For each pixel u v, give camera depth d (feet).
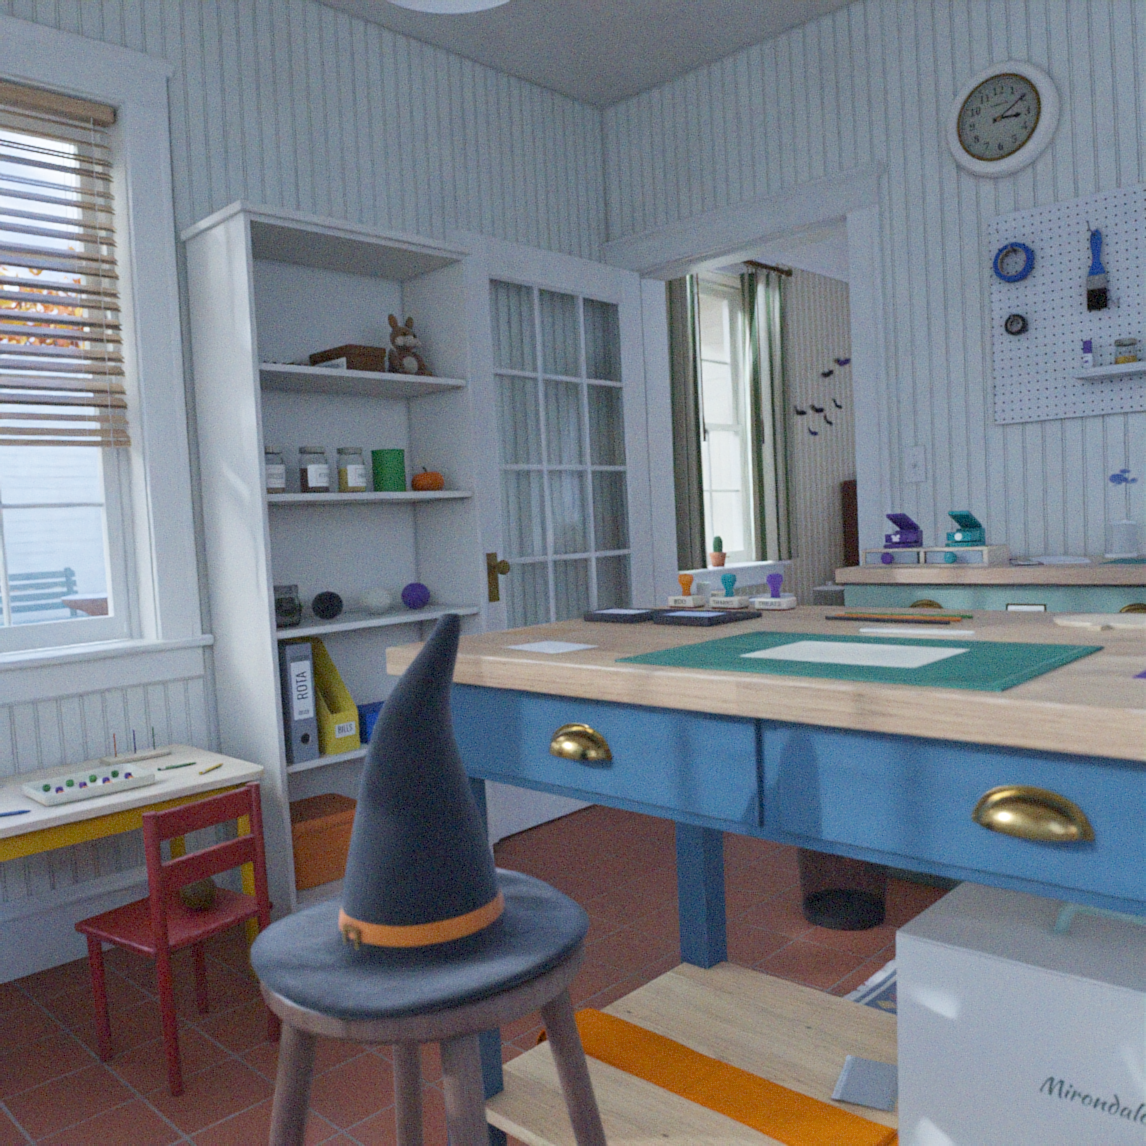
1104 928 3.756
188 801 7.434
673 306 15.124
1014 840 2.822
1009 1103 3.588
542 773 4.170
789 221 11.233
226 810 6.546
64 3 8.205
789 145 11.202
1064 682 2.908
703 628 4.824
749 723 3.427
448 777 3.192
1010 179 9.570
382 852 3.100
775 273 17.934
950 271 10.064
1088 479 9.324
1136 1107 3.279
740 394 17.886
